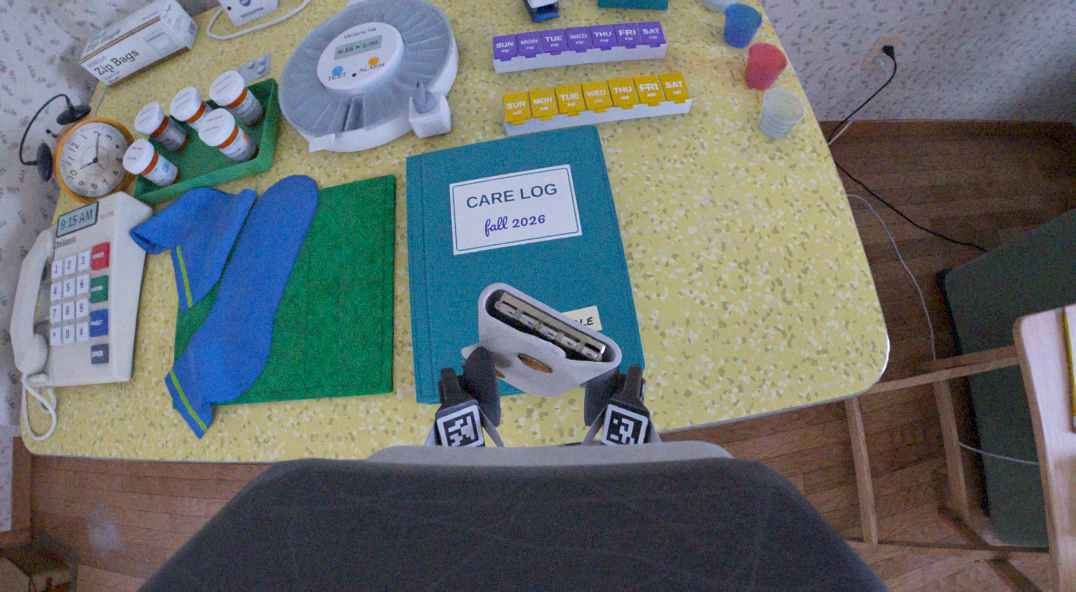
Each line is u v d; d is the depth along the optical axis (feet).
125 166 1.373
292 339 1.344
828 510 3.140
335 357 1.315
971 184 3.744
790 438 3.338
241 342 1.351
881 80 3.182
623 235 1.351
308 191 1.479
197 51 1.843
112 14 1.802
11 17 1.422
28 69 1.572
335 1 1.797
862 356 1.183
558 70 1.543
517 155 1.334
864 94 3.381
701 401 1.202
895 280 3.579
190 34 1.842
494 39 1.512
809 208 1.320
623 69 1.521
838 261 1.266
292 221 1.453
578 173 1.300
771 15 2.576
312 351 1.327
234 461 1.273
